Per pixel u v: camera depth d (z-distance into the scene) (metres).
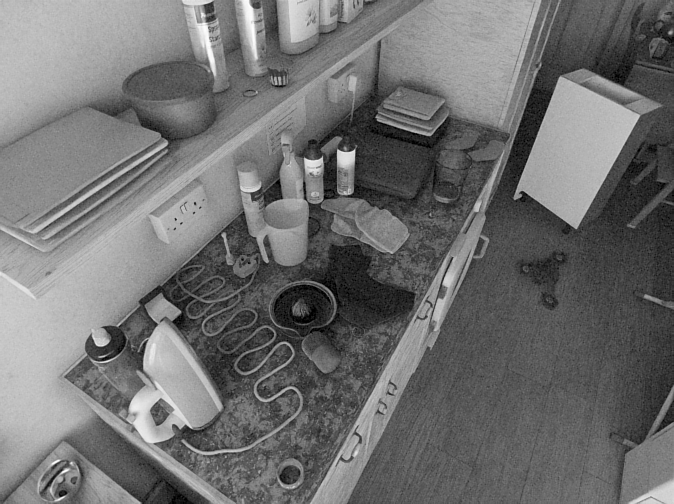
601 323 2.103
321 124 1.528
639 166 3.025
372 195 1.345
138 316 1.026
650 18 3.032
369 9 1.217
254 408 0.874
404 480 1.610
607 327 2.087
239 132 0.759
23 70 0.635
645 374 1.913
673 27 2.622
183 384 0.736
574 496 1.570
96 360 0.747
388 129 1.538
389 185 1.320
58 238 0.563
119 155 0.612
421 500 1.563
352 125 1.684
